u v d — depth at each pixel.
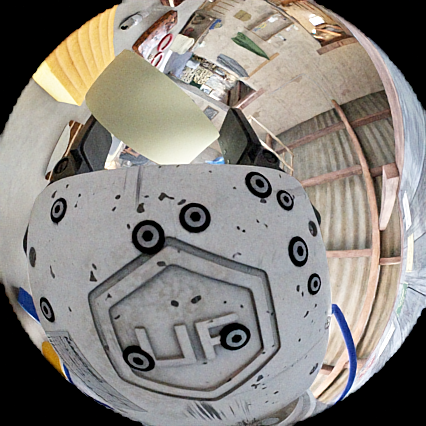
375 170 1.033
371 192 1.003
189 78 4.251
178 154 0.084
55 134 0.098
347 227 1.371
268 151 0.073
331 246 1.463
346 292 0.991
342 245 1.323
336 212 1.599
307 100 2.199
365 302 0.629
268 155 0.071
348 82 1.220
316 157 2.196
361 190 1.295
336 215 1.578
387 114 0.756
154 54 0.224
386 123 0.872
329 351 0.690
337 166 1.764
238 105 3.005
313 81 1.670
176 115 0.061
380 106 0.909
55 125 0.087
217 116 3.421
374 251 0.789
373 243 0.830
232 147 0.085
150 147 0.068
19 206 0.051
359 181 1.349
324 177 1.775
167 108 0.056
